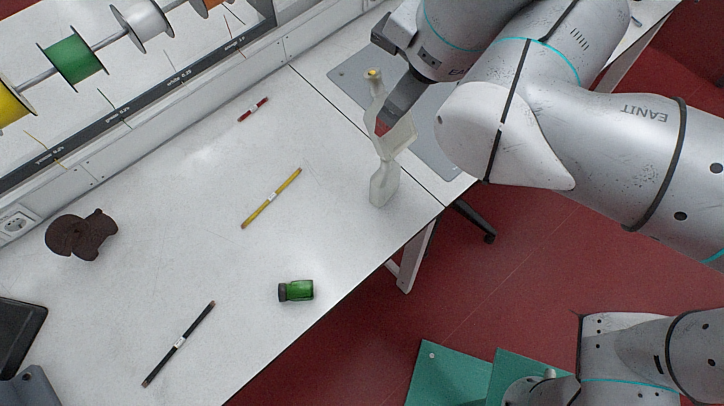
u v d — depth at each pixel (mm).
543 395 807
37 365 898
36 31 1325
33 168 907
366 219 1044
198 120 1177
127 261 1007
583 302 1851
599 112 346
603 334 652
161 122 1092
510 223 2011
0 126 826
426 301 1861
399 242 1018
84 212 1062
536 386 886
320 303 959
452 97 391
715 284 1878
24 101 840
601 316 665
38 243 1029
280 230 1035
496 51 399
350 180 1090
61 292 977
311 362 1761
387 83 1220
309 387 1721
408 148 1127
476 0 423
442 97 1196
